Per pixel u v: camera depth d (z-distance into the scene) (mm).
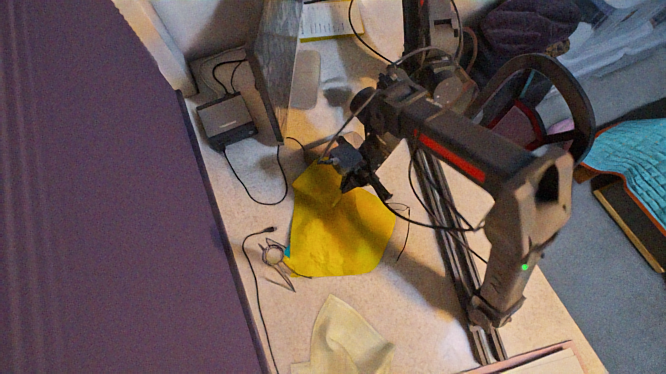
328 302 688
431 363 647
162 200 440
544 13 1213
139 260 318
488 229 381
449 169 812
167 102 680
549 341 664
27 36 294
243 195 780
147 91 574
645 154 1297
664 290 1500
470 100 1433
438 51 622
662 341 1418
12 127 229
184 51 907
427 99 437
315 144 836
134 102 485
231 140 814
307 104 870
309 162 793
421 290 700
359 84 911
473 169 368
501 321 521
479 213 768
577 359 631
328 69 931
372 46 966
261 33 524
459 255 730
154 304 314
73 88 329
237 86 906
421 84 685
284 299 691
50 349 188
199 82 909
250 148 830
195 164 720
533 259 409
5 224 191
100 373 218
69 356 199
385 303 690
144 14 657
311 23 977
